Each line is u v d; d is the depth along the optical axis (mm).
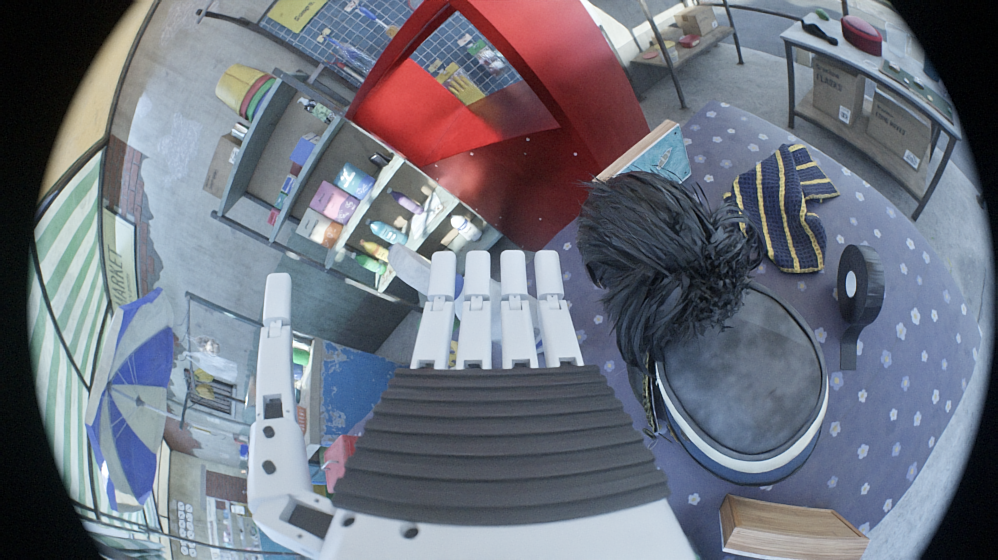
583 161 617
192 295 703
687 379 170
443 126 1039
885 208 105
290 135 951
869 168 389
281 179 1083
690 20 834
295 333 1165
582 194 771
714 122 328
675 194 111
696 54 918
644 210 109
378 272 1541
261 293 1484
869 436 84
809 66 576
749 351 145
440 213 1354
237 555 1759
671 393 172
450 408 71
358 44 767
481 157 797
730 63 1037
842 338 145
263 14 385
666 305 119
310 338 1232
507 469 51
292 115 884
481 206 1220
